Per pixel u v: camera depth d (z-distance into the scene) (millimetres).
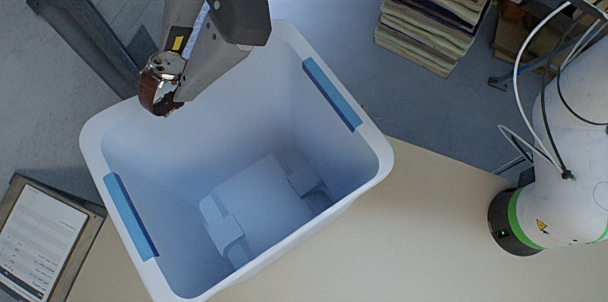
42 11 729
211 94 476
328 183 669
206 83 292
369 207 728
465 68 1864
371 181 395
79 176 1102
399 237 709
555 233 544
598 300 670
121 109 417
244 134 615
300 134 652
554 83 555
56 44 833
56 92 892
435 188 745
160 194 523
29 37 745
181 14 286
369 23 1944
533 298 673
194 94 311
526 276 687
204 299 352
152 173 528
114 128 415
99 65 984
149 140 474
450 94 1808
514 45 1844
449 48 1619
